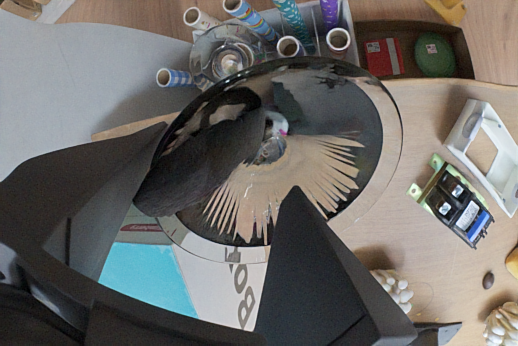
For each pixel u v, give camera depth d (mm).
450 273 315
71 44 380
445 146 259
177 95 771
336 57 507
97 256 64
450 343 345
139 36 596
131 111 579
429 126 277
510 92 213
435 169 287
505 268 274
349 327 58
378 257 343
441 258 315
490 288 292
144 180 77
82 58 421
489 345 267
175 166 82
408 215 315
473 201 223
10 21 232
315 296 74
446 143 255
